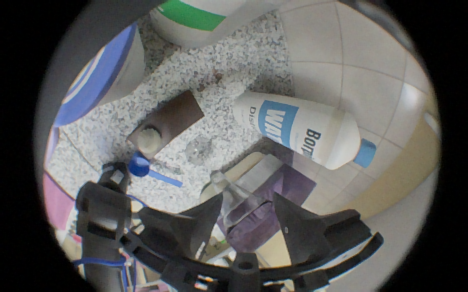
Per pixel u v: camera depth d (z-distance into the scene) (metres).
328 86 0.146
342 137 0.083
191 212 0.066
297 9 0.082
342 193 0.227
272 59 0.196
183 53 0.137
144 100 0.134
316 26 0.087
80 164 0.072
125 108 0.118
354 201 0.195
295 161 0.370
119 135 0.124
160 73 0.132
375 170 0.114
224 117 0.240
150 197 0.198
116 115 0.110
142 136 0.110
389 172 0.084
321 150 0.106
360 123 0.122
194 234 0.055
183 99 0.140
